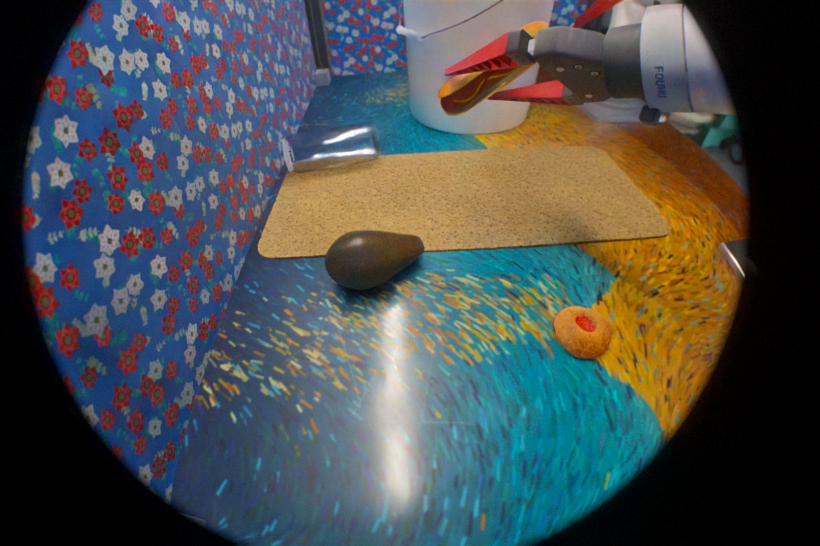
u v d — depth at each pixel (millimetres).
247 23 439
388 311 337
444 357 295
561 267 364
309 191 503
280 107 578
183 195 287
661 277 339
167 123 267
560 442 231
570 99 289
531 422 245
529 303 332
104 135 196
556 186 473
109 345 188
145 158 238
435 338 311
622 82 203
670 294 320
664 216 413
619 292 331
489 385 272
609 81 210
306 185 516
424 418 256
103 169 196
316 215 457
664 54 165
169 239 264
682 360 263
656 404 238
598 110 647
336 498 214
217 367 298
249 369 296
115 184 206
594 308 320
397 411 262
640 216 412
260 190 470
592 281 345
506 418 250
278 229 440
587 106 664
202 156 322
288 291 364
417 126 658
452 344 305
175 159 277
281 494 216
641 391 250
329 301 351
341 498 214
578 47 209
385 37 877
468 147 581
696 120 1778
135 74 225
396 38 880
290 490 218
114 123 206
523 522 190
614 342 289
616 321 305
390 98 782
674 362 263
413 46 575
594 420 239
